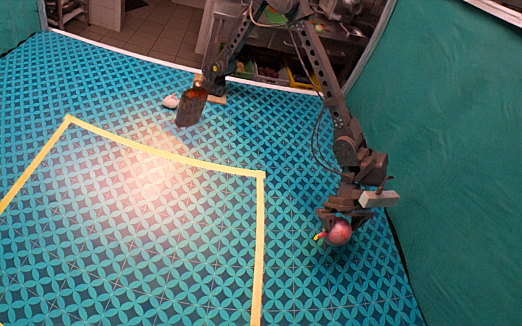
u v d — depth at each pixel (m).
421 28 0.423
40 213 0.348
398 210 0.233
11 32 0.919
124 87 0.843
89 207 0.399
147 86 0.864
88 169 0.504
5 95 0.680
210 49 1.565
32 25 1.076
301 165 0.523
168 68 0.985
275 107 0.783
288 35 1.320
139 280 0.237
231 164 0.556
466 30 0.233
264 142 0.628
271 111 0.763
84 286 0.204
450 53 0.279
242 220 0.383
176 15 3.252
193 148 0.612
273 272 0.230
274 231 0.337
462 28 0.248
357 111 0.664
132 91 0.829
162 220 0.391
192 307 0.178
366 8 1.626
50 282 0.193
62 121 0.643
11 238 0.258
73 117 0.668
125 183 0.483
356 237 0.241
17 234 0.274
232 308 0.167
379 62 0.613
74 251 0.280
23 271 0.195
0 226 0.274
